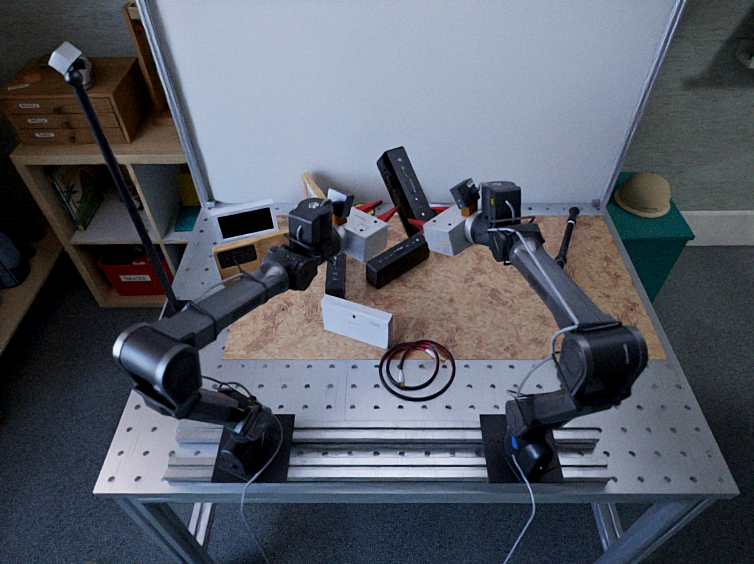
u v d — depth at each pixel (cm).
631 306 129.0
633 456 103.4
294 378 114.8
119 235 201.2
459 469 97.2
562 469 97.2
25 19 176.7
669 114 205.5
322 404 110.3
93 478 175.3
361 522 165.5
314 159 146.0
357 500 102.9
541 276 75.0
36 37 181.1
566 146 142.9
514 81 129.4
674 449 103.4
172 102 131.9
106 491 97.7
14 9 174.4
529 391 112.5
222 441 99.6
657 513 116.4
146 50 175.0
